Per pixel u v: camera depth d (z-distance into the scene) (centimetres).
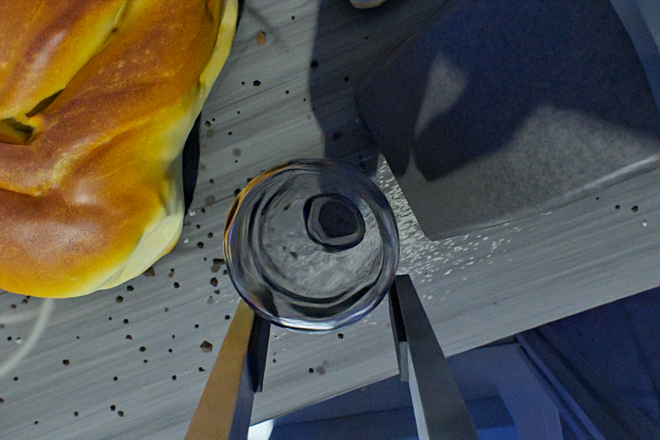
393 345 25.2
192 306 25.7
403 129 21.5
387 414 90.3
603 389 64.0
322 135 24.8
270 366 25.7
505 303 24.8
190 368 25.9
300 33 24.5
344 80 24.5
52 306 26.1
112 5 20.3
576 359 73.4
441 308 25.0
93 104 20.5
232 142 25.1
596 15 16.2
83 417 26.4
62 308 26.1
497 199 19.2
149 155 21.8
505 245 24.6
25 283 23.0
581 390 64.5
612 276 24.4
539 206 18.0
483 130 18.4
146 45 20.6
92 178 21.0
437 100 19.4
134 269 24.6
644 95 16.2
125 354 26.1
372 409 92.2
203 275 25.6
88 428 26.4
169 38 20.9
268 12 24.6
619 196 24.2
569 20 16.5
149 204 22.2
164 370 26.0
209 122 25.0
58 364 26.3
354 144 24.7
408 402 91.7
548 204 17.8
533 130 17.4
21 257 21.9
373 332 25.2
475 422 83.1
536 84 17.1
